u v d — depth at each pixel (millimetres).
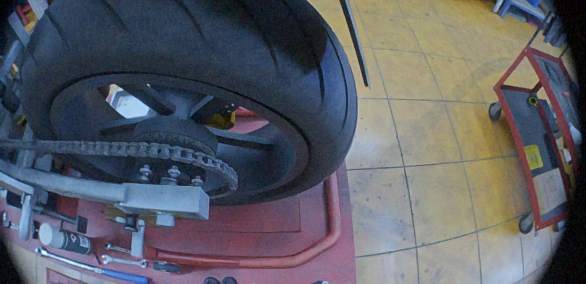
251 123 868
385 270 816
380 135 1084
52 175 334
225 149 660
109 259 620
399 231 887
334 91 292
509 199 922
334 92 292
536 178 749
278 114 313
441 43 1414
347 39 1365
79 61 191
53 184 328
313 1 1534
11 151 425
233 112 597
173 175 370
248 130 855
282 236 697
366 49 1333
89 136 438
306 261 645
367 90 1197
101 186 352
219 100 396
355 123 380
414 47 1370
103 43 184
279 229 707
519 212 884
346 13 177
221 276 635
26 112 252
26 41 387
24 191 311
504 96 1023
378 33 1407
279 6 240
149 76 240
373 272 815
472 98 1209
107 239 655
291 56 243
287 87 253
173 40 197
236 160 623
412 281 787
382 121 1118
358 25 1432
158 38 193
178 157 325
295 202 746
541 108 978
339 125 326
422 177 992
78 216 451
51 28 178
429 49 1373
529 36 1678
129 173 549
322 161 410
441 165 1017
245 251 674
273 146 544
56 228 492
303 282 634
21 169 316
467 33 1509
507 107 953
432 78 1259
